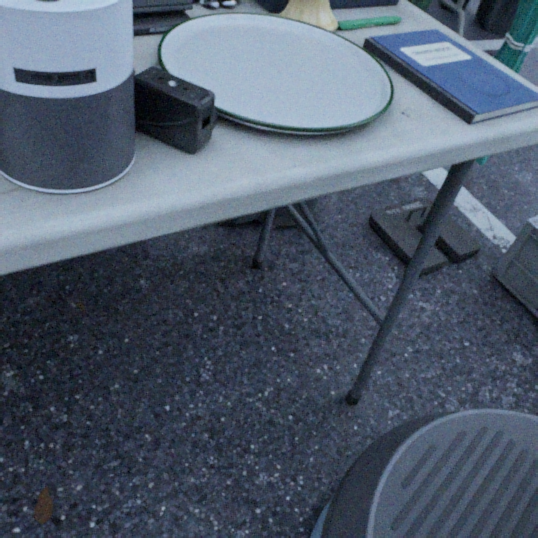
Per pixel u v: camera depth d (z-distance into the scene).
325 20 0.710
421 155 0.578
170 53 0.596
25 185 0.419
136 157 0.474
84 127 0.390
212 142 0.510
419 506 0.759
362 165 0.539
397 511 0.749
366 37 0.715
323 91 0.600
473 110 0.622
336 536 0.770
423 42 0.735
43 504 0.956
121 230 0.434
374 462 0.829
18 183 0.420
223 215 0.484
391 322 1.007
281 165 0.504
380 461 0.818
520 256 1.493
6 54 0.342
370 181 0.563
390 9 0.841
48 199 0.419
